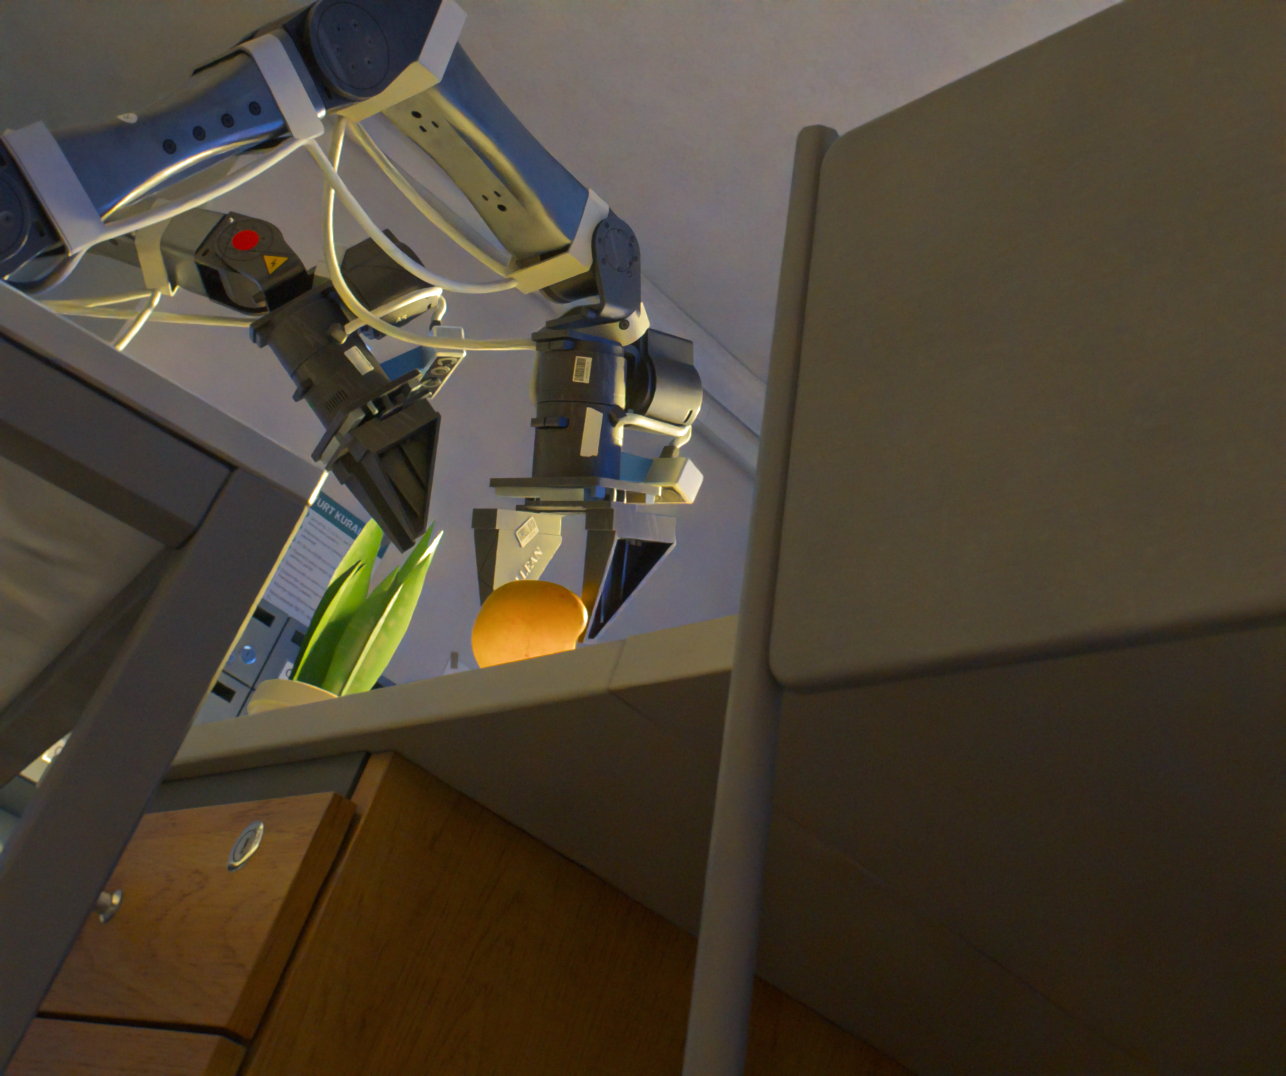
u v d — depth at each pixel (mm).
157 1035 818
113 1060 834
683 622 3666
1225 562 346
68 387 514
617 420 1056
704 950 410
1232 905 710
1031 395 409
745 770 430
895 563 421
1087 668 577
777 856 836
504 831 919
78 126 770
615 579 1030
